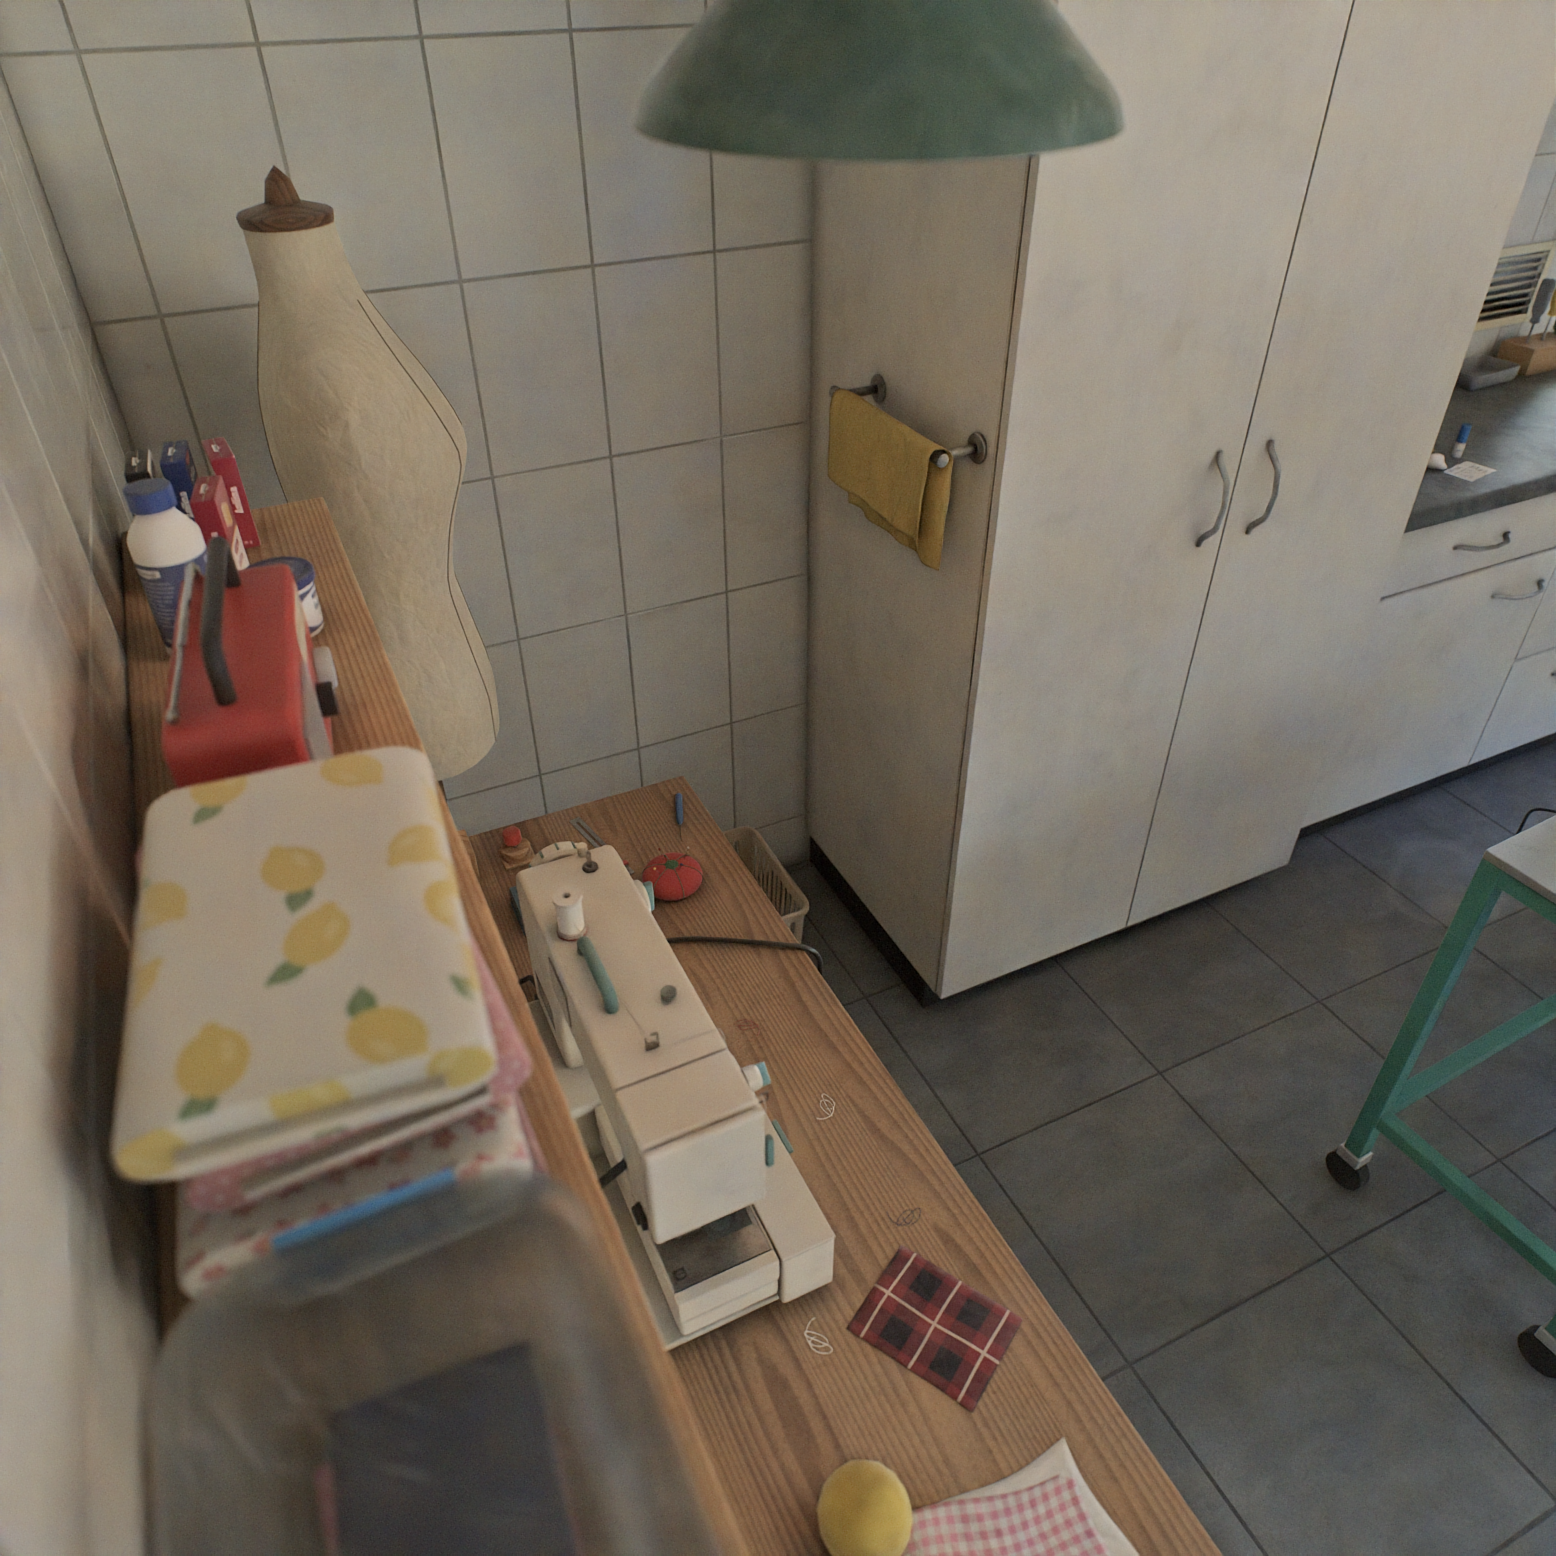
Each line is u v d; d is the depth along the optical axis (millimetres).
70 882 598
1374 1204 1972
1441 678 2495
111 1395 438
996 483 1598
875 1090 1256
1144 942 2476
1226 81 1399
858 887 2437
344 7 1452
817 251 1877
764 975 1393
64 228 1450
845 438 1771
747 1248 1010
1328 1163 2010
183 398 1611
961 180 1487
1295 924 2517
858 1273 1088
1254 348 1655
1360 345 1746
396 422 1340
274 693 699
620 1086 911
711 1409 990
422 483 1403
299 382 1298
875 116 547
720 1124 882
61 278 1344
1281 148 1488
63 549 851
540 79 1590
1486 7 1508
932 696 1922
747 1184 933
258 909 544
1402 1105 1904
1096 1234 1930
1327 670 2181
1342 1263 1887
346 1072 468
